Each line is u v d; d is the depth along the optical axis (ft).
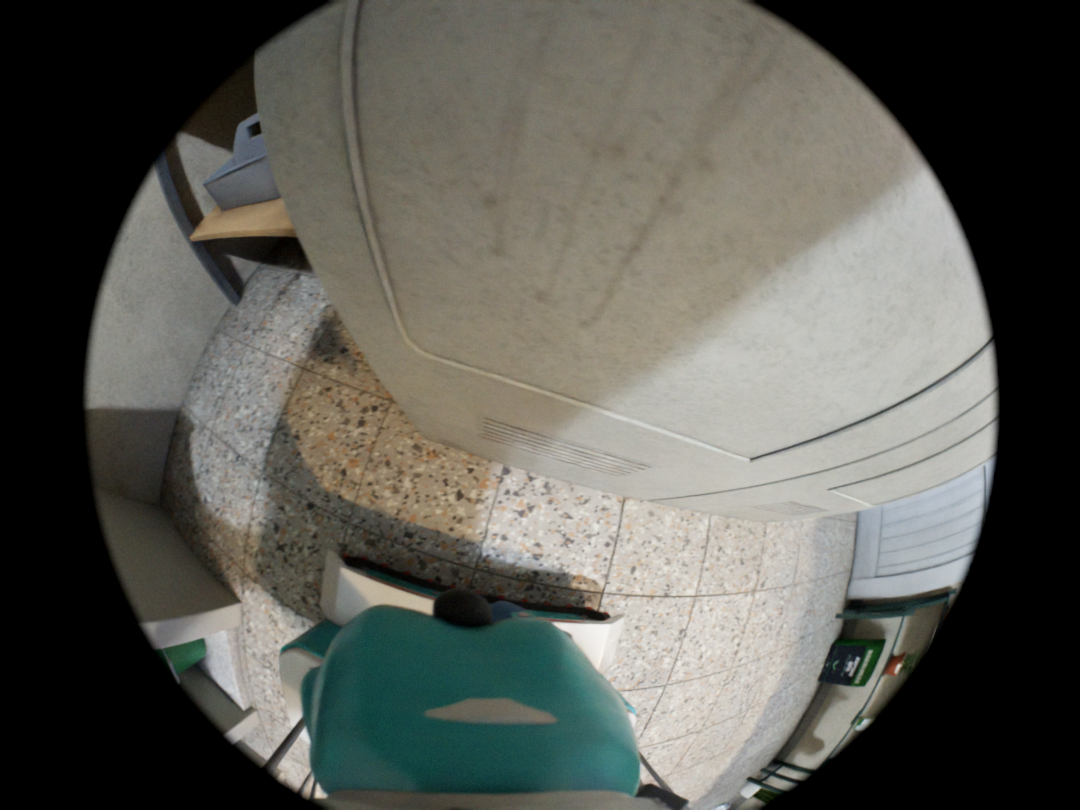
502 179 0.212
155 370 0.696
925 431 0.212
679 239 0.225
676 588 1.627
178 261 0.637
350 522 1.381
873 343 0.192
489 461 1.693
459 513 1.551
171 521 0.739
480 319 0.435
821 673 1.294
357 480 1.469
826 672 1.211
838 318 0.204
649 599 1.570
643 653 1.413
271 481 1.291
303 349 1.635
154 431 0.729
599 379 0.515
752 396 0.416
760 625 1.593
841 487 0.678
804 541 1.996
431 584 1.331
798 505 1.094
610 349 0.425
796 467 0.640
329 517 1.345
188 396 1.168
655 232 0.228
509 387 0.645
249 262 1.599
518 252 0.297
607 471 1.173
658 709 1.215
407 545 1.417
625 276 0.291
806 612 1.700
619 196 0.205
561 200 0.224
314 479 1.393
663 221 0.214
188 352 1.123
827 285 0.181
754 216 0.168
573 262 0.293
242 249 1.416
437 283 0.373
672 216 0.206
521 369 0.555
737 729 1.049
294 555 1.183
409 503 1.504
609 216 0.228
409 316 0.467
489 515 1.593
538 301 0.368
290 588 1.086
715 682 1.340
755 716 1.115
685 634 1.503
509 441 1.100
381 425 1.624
